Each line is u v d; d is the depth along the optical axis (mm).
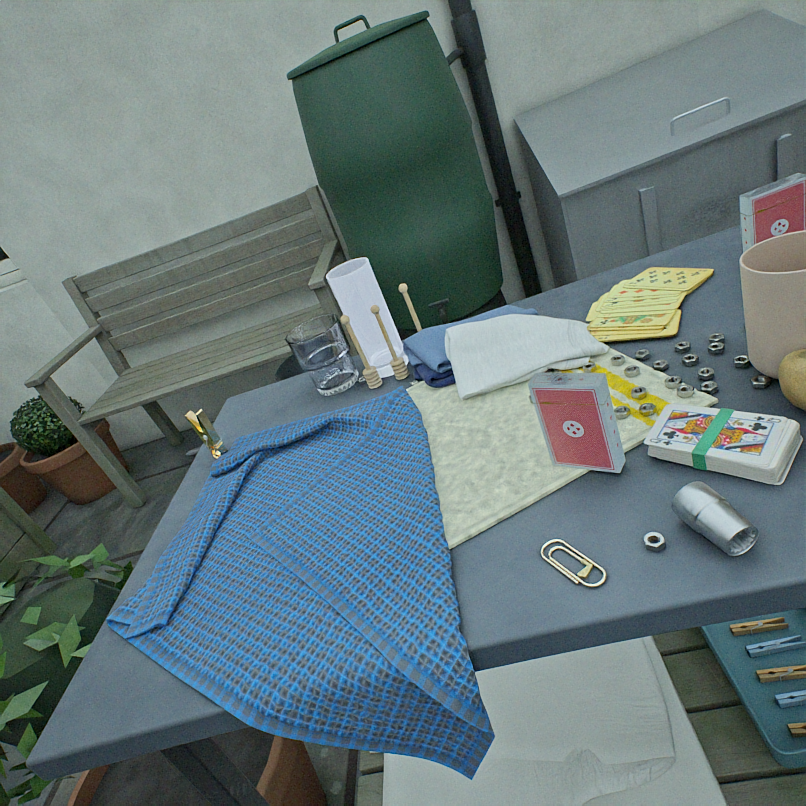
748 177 1684
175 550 621
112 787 1020
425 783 866
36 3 1989
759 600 385
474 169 1818
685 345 616
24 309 2518
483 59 1978
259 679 452
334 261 2274
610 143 1763
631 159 1664
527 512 500
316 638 463
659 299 705
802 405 473
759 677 822
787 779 737
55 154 2212
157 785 987
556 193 1691
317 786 1085
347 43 1579
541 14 1987
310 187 2215
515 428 597
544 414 498
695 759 780
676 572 407
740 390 536
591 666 890
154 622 540
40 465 2380
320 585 504
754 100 1643
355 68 1594
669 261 794
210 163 2217
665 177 1681
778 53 1763
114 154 2208
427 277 1859
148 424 2809
